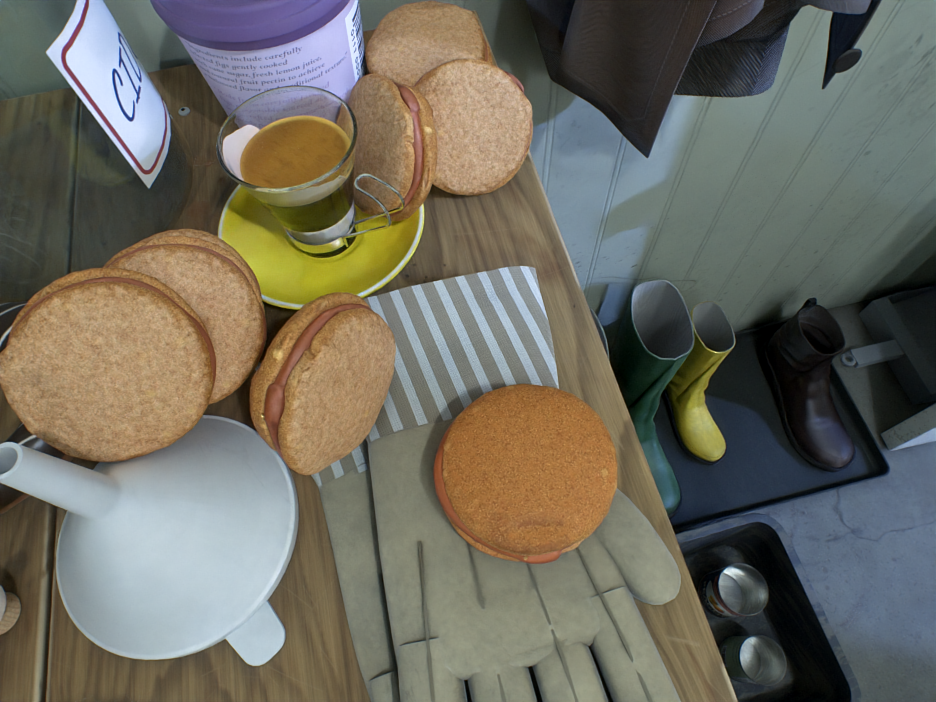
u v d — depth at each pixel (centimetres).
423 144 32.8
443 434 29.7
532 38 54.6
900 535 111.0
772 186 84.7
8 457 20.2
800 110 72.0
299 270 36.4
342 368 25.1
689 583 28.8
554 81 53.6
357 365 26.1
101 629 27.2
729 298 114.3
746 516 98.7
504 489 25.6
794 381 116.0
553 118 63.7
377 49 37.9
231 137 31.4
